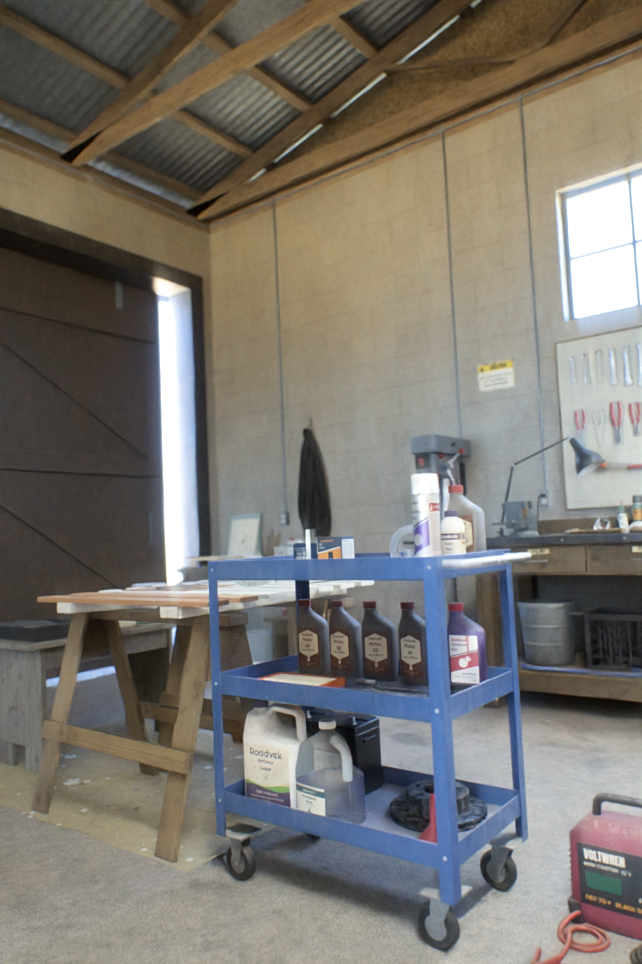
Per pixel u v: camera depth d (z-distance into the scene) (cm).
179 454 606.6
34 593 507.4
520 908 181.1
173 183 596.3
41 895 199.0
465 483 459.9
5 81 471.3
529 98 455.5
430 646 164.1
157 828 242.1
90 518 548.0
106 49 466.9
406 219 507.5
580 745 313.3
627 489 410.1
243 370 599.2
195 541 591.6
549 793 258.4
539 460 444.2
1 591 488.6
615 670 362.7
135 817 252.8
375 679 210.8
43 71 471.1
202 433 602.0
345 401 534.9
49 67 468.8
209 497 602.6
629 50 417.0
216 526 608.1
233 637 238.7
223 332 614.8
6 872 214.2
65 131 517.5
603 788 261.0
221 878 204.3
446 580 445.1
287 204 575.3
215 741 204.6
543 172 448.2
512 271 458.6
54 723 266.7
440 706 162.1
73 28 447.0
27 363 516.2
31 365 517.1
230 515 599.0
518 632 449.1
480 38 496.8
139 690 376.6
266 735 199.5
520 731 193.1
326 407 545.5
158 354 613.3
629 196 426.2
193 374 599.3
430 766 294.1
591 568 355.8
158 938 174.6
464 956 161.7
